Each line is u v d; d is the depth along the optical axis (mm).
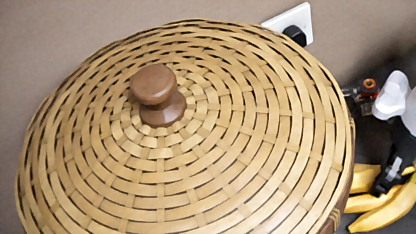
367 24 1086
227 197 522
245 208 519
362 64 1162
